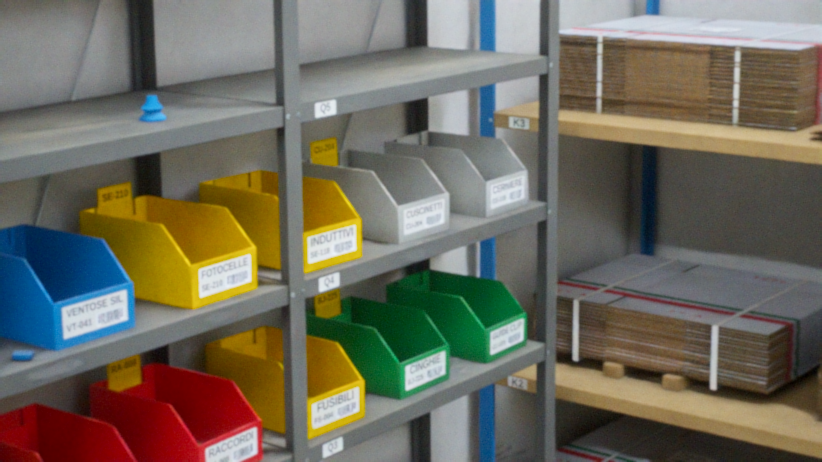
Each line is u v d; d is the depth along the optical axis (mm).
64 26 2621
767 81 3225
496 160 3216
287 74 2536
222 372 2850
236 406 2668
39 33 2582
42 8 2580
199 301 2487
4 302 2325
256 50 2987
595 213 4039
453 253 3573
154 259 2505
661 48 3351
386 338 3128
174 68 2828
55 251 2463
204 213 2627
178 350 2928
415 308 3219
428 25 3392
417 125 3377
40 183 2624
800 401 3397
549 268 3230
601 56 3436
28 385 2207
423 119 3364
